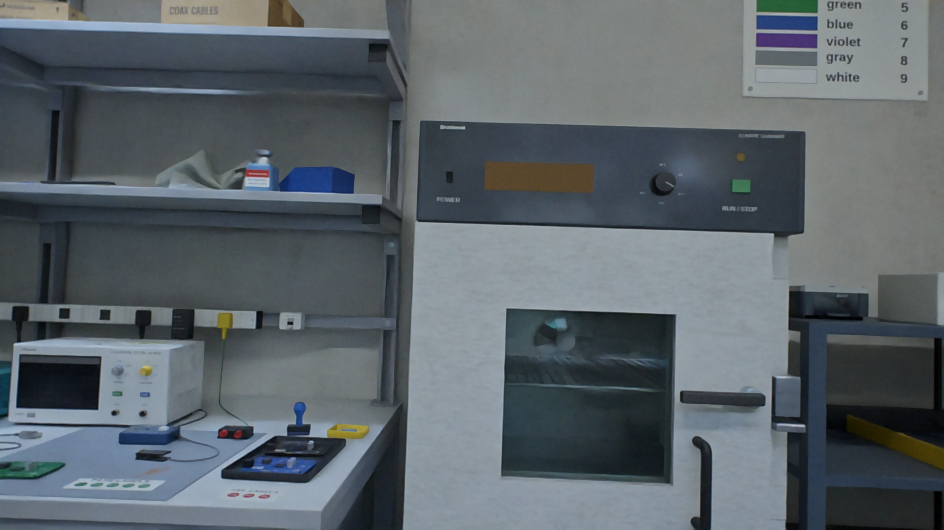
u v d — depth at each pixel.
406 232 1.580
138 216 1.468
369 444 1.134
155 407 1.192
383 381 1.553
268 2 1.298
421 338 0.935
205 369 1.575
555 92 1.588
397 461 1.530
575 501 0.920
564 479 0.935
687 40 1.587
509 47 1.595
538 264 0.936
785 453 0.970
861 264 1.554
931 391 1.537
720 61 1.583
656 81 1.584
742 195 0.938
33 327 1.588
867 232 1.557
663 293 0.931
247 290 1.581
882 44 1.572
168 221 1.466
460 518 0.922
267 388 1.569
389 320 1.517
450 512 0.923
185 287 1.585
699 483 0.917
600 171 0.944
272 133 1.598
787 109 1.574
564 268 0.935
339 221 1.458
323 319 1.520
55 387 1.187
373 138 1.592
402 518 1.548
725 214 0.938
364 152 1.591
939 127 1.565
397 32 1.490
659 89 1.583
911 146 1.564
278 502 0.826
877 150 1.565
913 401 1.536
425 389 0.931
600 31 1.593
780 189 0.938
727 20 1.587
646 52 1.588
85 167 1.604
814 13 1.579
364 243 1.581
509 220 0.944
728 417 0.921
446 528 0.922
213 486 0.880
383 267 1.527
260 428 1.227
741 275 0.930
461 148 0.950
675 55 1.586
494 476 0.924
